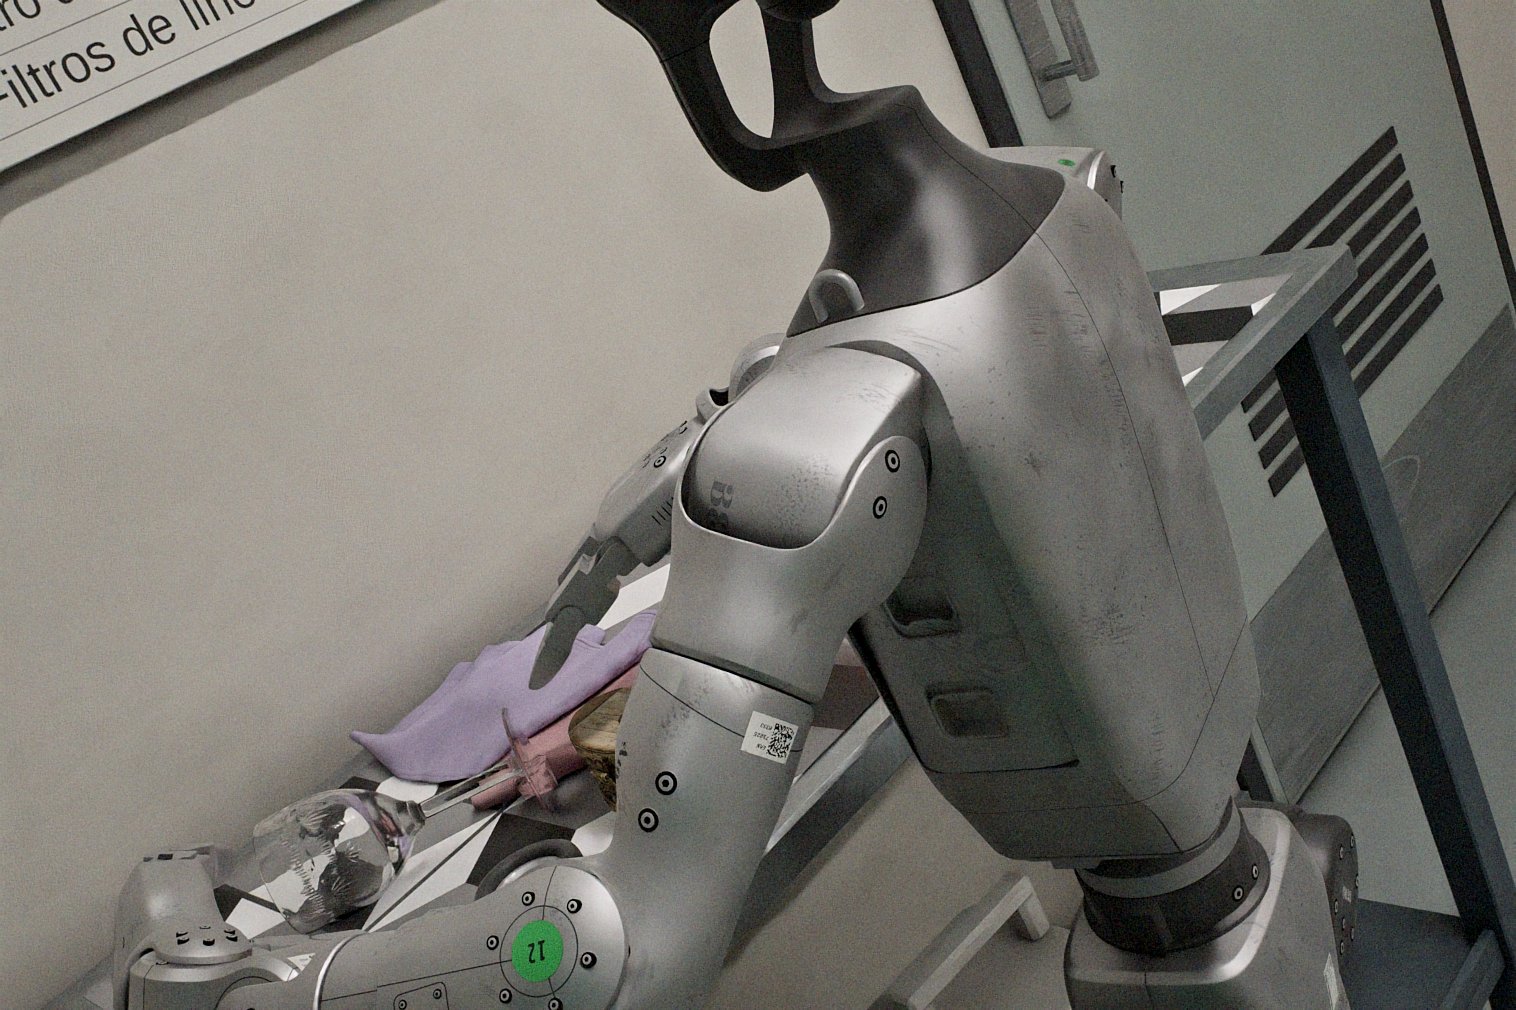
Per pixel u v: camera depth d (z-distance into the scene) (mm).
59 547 1056
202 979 632
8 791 1035
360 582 1198
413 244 1228
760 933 1456
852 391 599
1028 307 635
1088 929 825
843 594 576
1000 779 708
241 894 1052
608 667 1070
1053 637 649
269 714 1151
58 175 1057
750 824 567
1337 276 1223
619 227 1356
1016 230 654
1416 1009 1442
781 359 652
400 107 1221
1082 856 754
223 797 1128
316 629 1175
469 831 994
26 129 1027
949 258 633
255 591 1144
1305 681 2040
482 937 573
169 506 1104
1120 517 667
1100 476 655
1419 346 2243
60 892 1056
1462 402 2324
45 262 1051
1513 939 1461
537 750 1031
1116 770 678
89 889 1068
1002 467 618
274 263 1155
